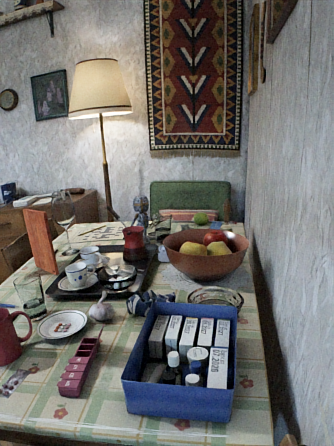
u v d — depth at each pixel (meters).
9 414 0.530
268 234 0.954
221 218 1.865
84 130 1.689
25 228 1.773
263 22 0.748
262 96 0.992
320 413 0.425
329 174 0.383
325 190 0.405
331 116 0.346
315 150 0.434
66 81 1.471
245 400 0.552
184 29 1.250
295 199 0.589
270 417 0.522
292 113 0.562
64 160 1.822
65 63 1.398
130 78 1.467
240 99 1.503
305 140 0.485
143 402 0.507
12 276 0.992
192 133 1.669
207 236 0.902
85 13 1.188
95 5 1.156
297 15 0.413
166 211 1.839
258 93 1.104
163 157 1.786
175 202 1.844
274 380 0.791
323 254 0.430
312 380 0.474
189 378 0.498
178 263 0.834
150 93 1.518
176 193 1.817
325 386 0.413
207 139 1.684
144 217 1.065
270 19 0.620
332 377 0.388
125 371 0.508
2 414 0.529
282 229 0.730
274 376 0.794
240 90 1.467
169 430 0.506
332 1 0.254
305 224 0.522
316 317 0.465
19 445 1.382
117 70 1.276
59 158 1.813
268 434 0.496
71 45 1.322
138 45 1.330
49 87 1.489
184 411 0.507
